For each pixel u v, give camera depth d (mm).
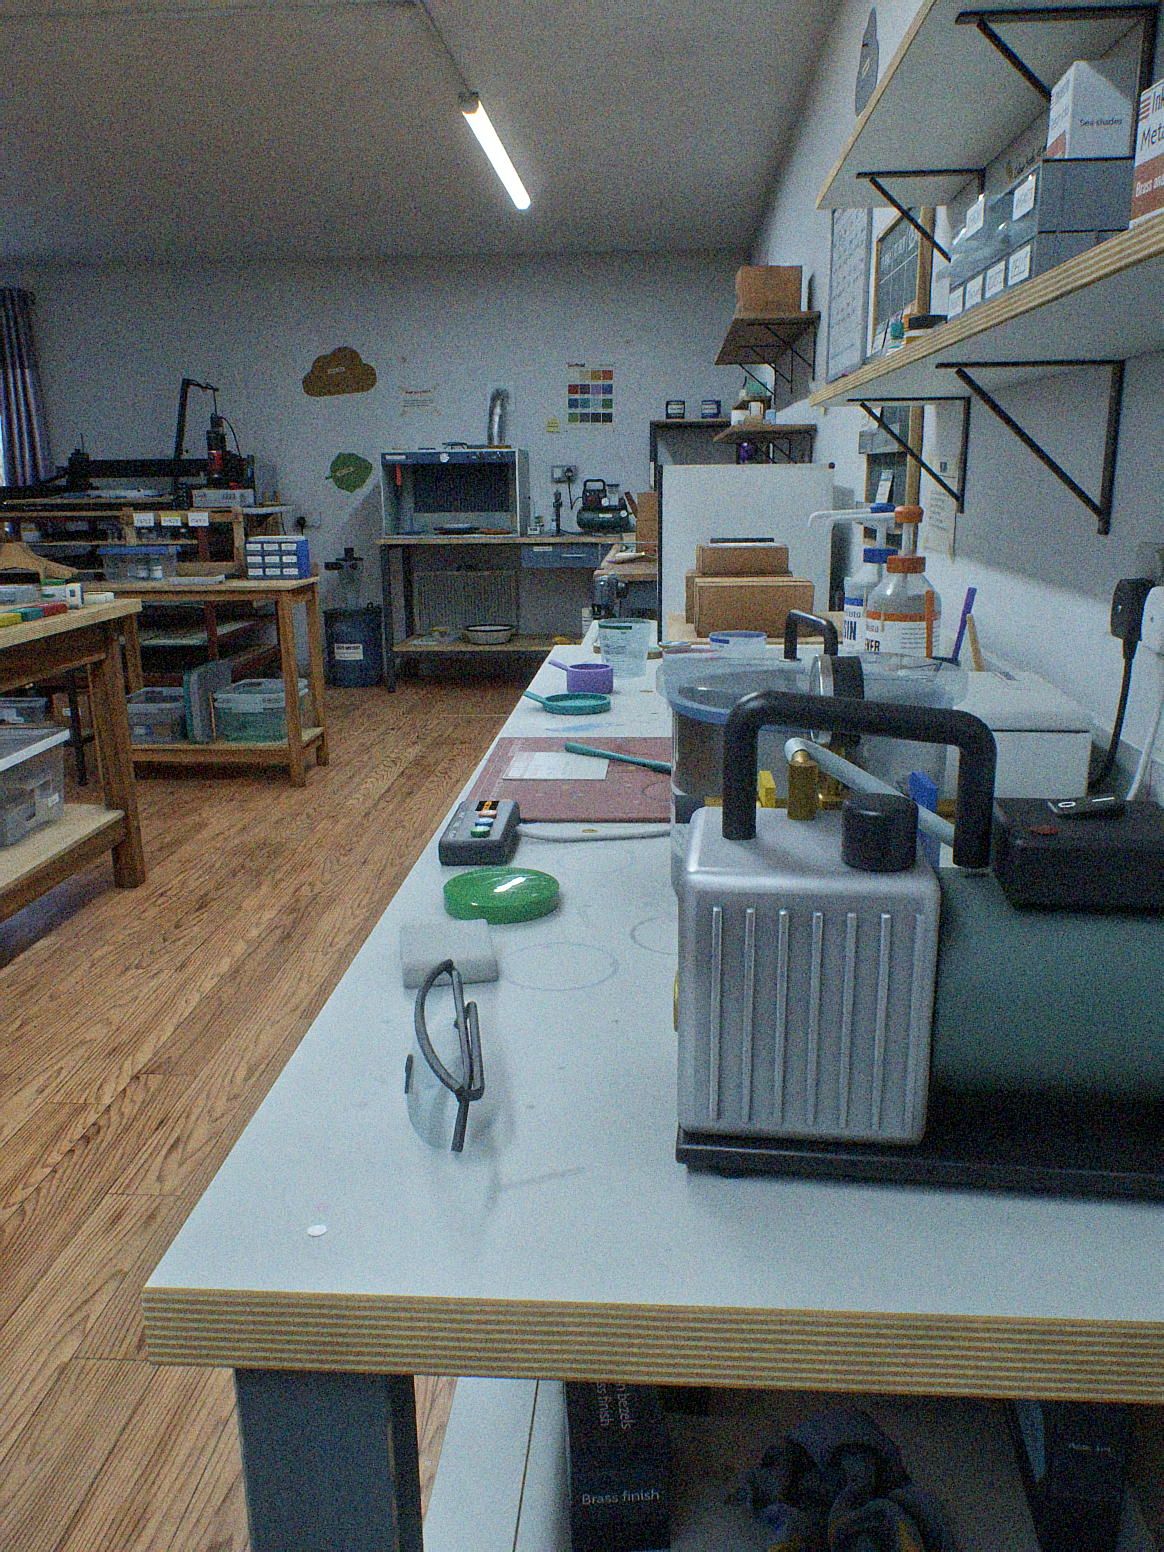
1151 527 1109
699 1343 458
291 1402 490
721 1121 531
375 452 7038
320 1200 525
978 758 523
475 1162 553
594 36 3368
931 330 1392
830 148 3336
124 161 4643
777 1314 453
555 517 6953
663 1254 486
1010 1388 454
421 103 3960
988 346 1027
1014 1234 496
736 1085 526
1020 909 519
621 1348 461
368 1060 650
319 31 3304
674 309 6732
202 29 3279
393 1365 470
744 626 2252
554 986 740
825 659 705
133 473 6767
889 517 1528
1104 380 1230
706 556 2440
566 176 4966
